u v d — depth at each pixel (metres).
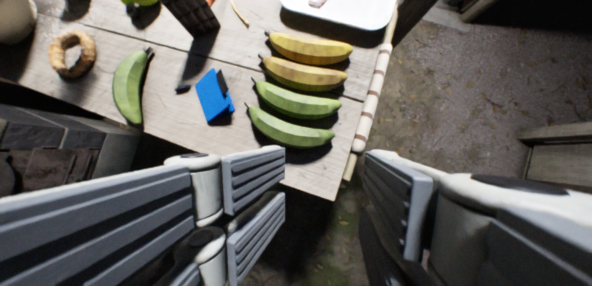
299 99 0.227
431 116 1.053
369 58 0.263
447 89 1.056
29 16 0.309
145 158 1.171
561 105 0.997
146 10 0.299
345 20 0.246
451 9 1.093
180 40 0.289
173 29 0.292
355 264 1.021
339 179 0.252
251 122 0.268
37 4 0.322
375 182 0.052
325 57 0.237
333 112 0.241
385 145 1.062
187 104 0.279
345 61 0.265
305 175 0.256
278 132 0.225
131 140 1.119
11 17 0.278
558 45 1.025
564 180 0.802
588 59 1.004
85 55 0.284
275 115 0.266
